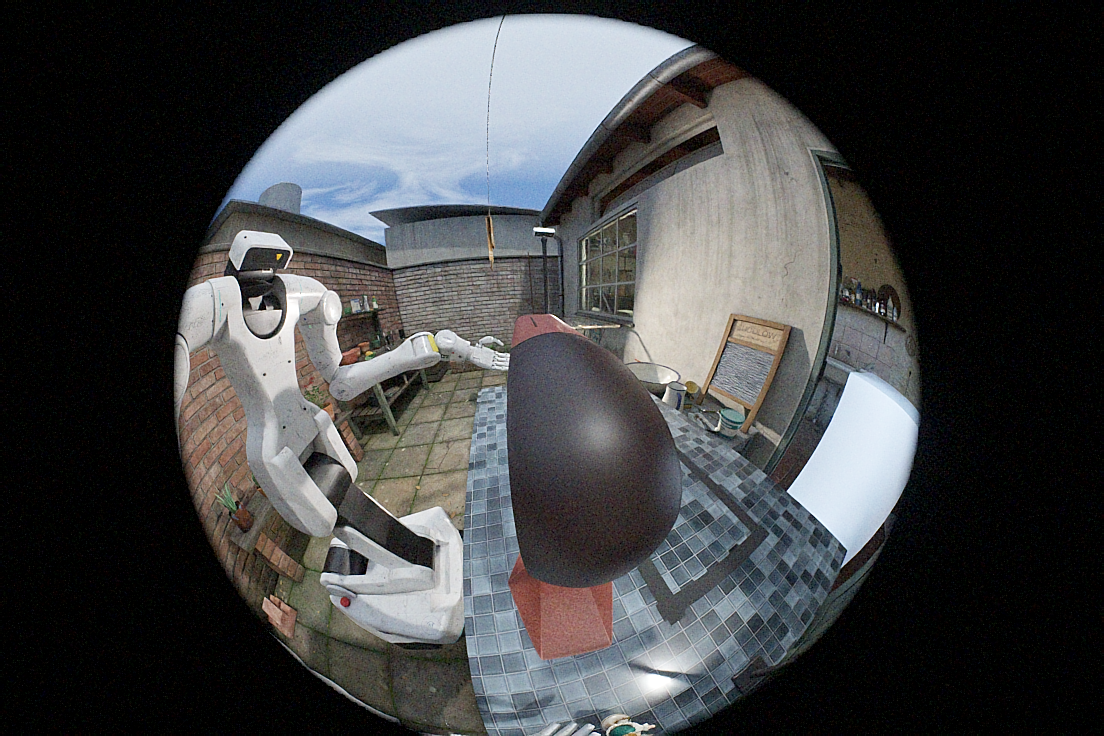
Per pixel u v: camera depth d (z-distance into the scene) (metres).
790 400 0.624
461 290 3.168
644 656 0.133
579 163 1.335
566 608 0.203
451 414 2.174
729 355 0.886
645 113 0.676
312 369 1.194
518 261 3.222
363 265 1.913
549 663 0.141
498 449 0.573
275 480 0.179
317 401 1.225
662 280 1.324
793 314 0.557
